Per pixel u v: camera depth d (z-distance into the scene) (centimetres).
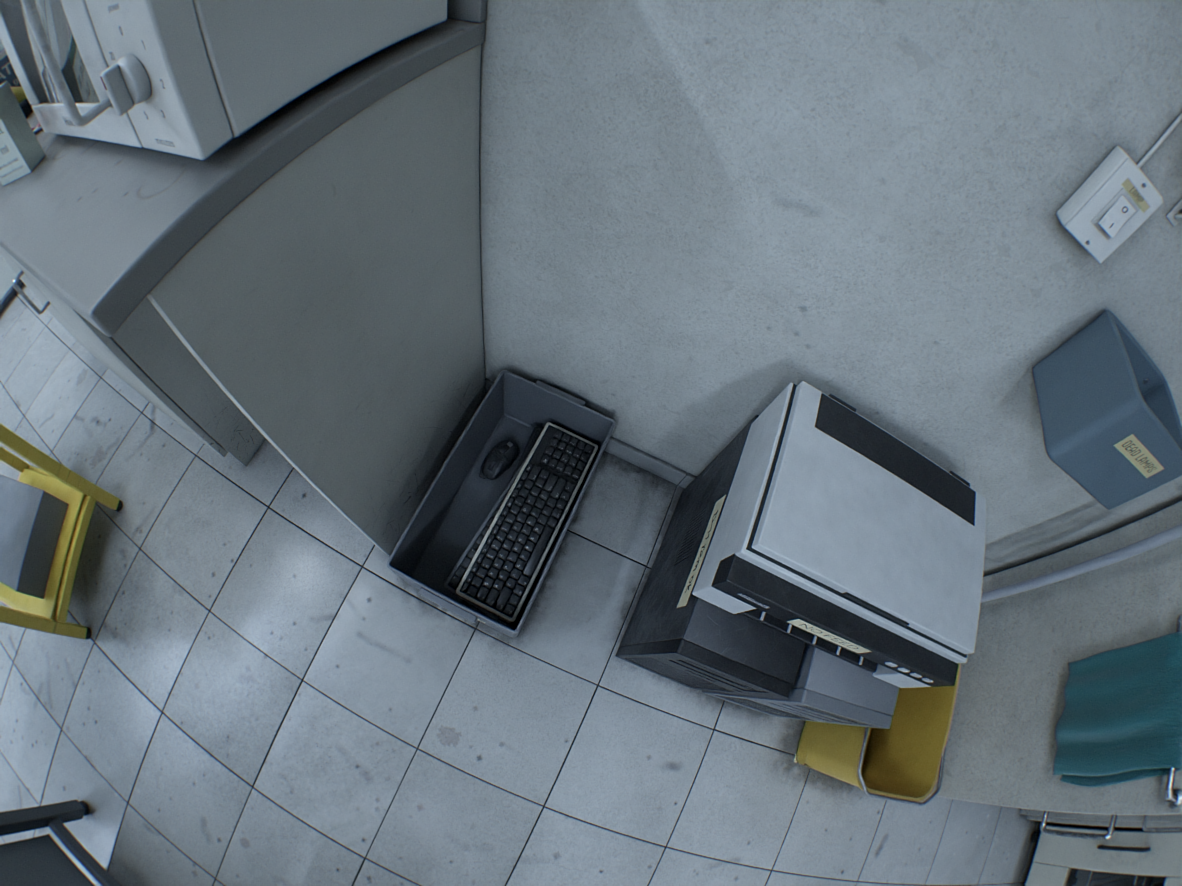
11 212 22.3
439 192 57.1
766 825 88.9
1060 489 61.9
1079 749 43.2
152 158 26.6
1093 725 42.1
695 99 44.3
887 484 60.9
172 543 92.5
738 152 47.9
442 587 101.7
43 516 66.8
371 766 83.1
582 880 79.3
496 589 94.2
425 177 52.3
